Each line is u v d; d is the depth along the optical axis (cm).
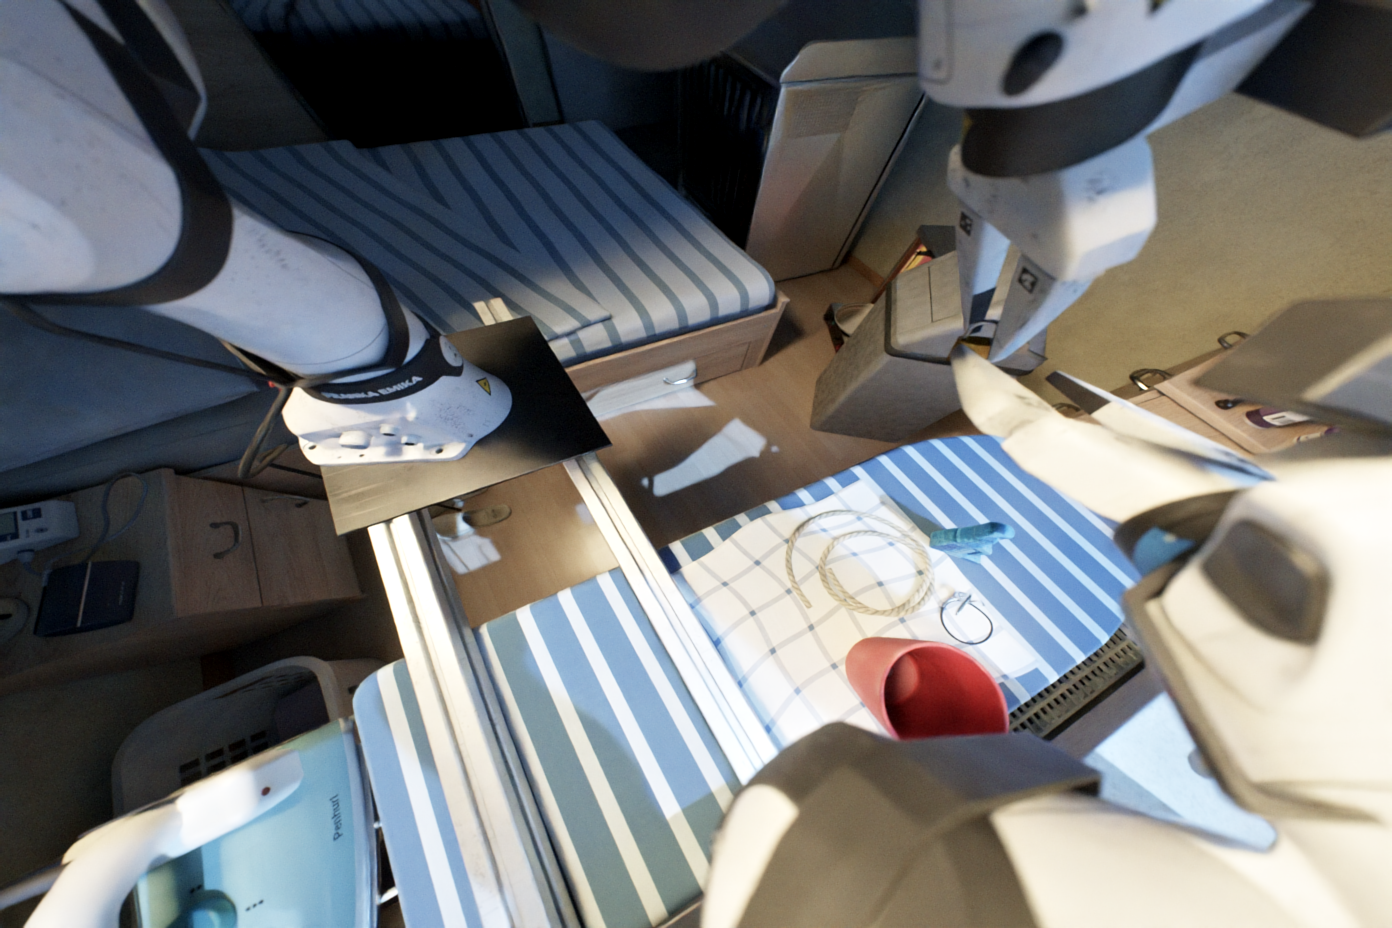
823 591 41.3
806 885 7.0
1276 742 7.7
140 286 15.8
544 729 34.0
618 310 104.5
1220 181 94.5
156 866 24.2
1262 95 11.8
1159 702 40.8
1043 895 6.9
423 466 40.5
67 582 61.7
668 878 30.1
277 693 96.4
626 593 39.9
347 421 34.1
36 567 69.1
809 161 130.6
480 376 40.4
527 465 41.3
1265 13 10.9
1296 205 87.8
